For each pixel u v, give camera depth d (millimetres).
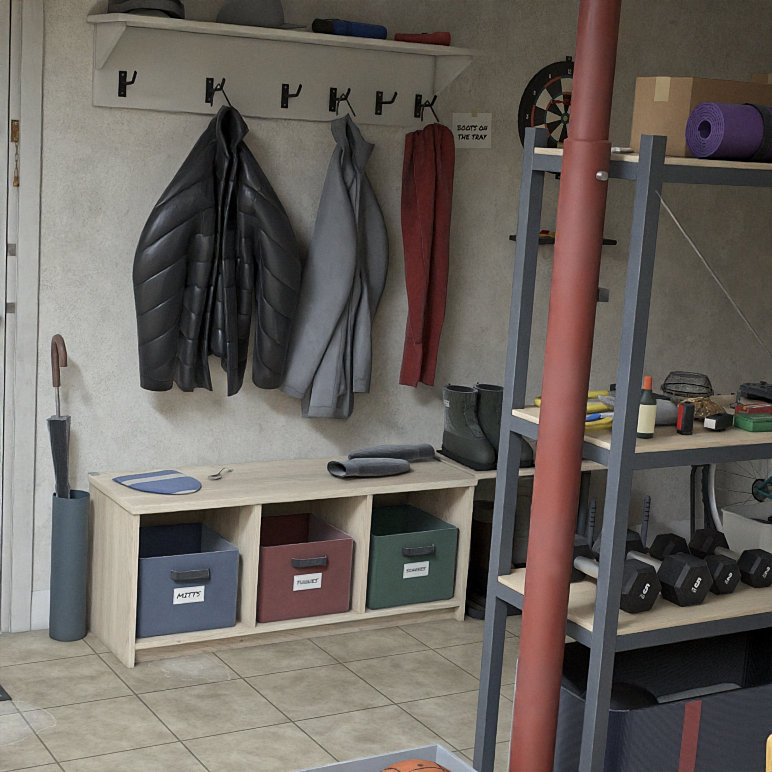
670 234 5083
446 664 4092
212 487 4063
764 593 3112
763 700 3101
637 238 2668
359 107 4341
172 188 3920
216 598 4036
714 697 3022
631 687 3137
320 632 4240
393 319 4570
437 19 4441
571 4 4681
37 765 3309
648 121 3010
